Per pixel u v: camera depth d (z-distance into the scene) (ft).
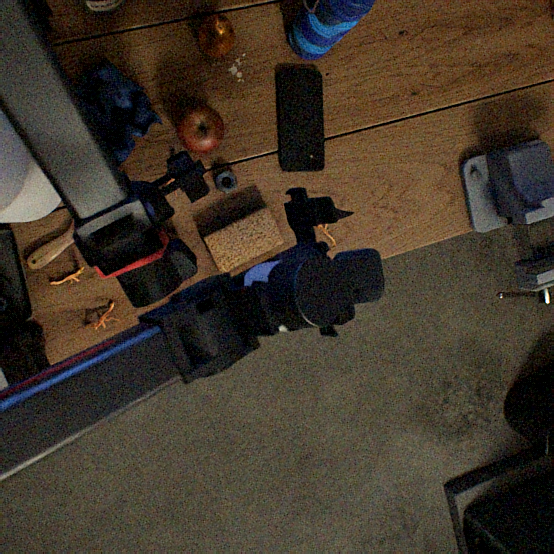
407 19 2.671
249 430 5.747
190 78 2.444
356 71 2.634
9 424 1.123
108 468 5.416
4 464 1.115
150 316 1.394
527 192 2.609
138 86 2.275
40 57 1.124
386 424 6.152
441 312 6.173
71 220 2.383
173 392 5.498
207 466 5.674
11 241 2.321
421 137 2.758
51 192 2.082
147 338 1.300
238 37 2.477
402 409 6.183
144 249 1.496
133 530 5.550
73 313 2.428
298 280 1.364
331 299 1.450
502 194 2.763
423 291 6.086
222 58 2.469
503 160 2.677
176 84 2.431
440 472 6.404
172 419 5.526
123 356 1.265
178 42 2.414
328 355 5.881
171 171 1.995
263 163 2.569
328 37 2.230
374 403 6.085
